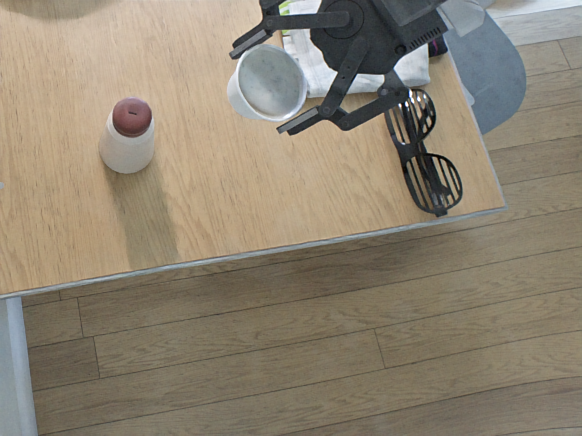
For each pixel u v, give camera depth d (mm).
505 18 1512
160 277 1301
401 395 1230
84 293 1289
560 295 1296
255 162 655
